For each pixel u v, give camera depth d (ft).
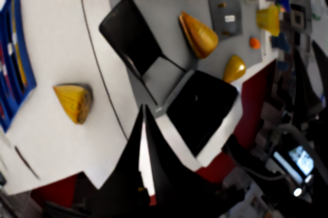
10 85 0.212
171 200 0.173
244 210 8.812
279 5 0.800
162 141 0.263
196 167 1.816
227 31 0.760
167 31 0.635
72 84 0.533
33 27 0.262
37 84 0.404
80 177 3.438
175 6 0.585
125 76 0.655
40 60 0.372
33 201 2.689
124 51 0.496
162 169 0.213
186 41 0.703
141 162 1.268
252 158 0.862
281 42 1.027
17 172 0.385
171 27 0.633
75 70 0.515
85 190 3.077
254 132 11.215
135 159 0.215
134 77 0.672
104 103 0.662
